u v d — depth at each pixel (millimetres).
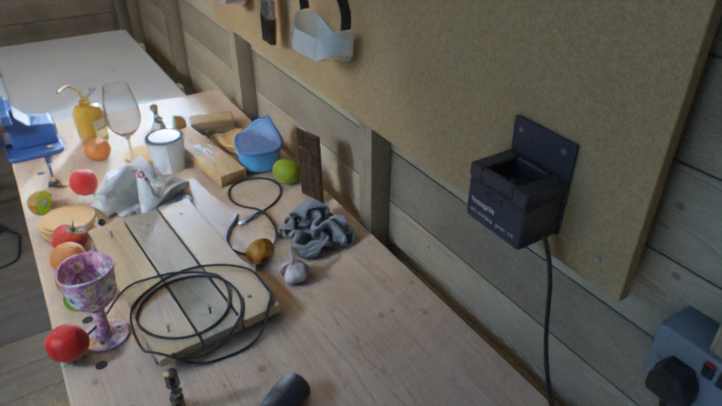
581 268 738
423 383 922
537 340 961
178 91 2036
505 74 753
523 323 980
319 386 916
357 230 1265
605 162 659
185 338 947
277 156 1459
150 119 1729
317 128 1468
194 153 1488
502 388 915
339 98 1171
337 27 1094
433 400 895
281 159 1406
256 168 1448
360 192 1255
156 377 931
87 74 2165
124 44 2455
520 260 939
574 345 889
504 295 1003
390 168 1211
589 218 703
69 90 2037
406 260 1272
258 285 1057
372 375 934
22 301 2375
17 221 2843
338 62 1131
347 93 1136
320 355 969
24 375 2061
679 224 678
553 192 699
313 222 1226
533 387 917
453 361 959
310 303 1073
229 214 1315
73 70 2198
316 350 978
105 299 931
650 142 604
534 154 741
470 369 946
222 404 888
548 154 720
